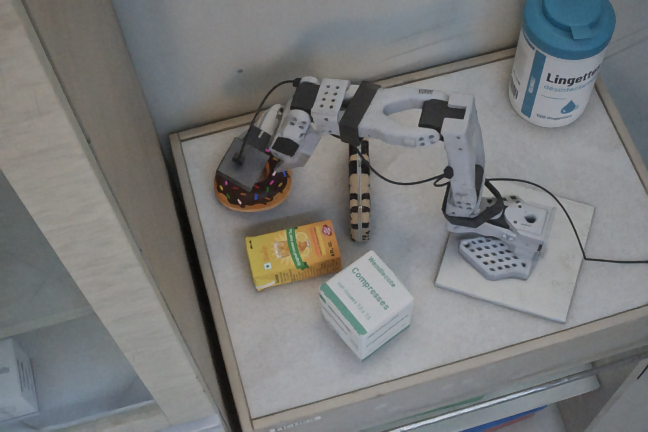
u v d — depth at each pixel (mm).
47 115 472
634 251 1159
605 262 1154
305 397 1096
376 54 1235
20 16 409
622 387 1447
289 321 1138
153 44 1097
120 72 885
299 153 1072
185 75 1164
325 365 1112
